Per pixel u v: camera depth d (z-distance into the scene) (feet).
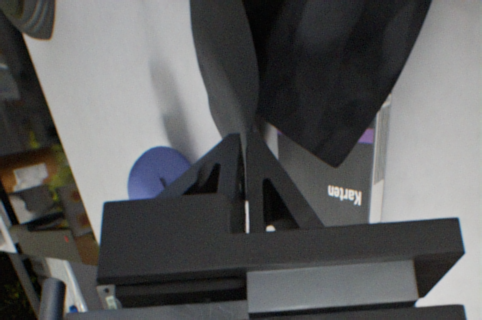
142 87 1.017
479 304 0.575
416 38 0.478
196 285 0.287
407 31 0.486
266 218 0.432
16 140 2.309
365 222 0.607
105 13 1.012
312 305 0.254
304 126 0.586
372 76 0.521
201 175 0.342
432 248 0.254
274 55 0.664
